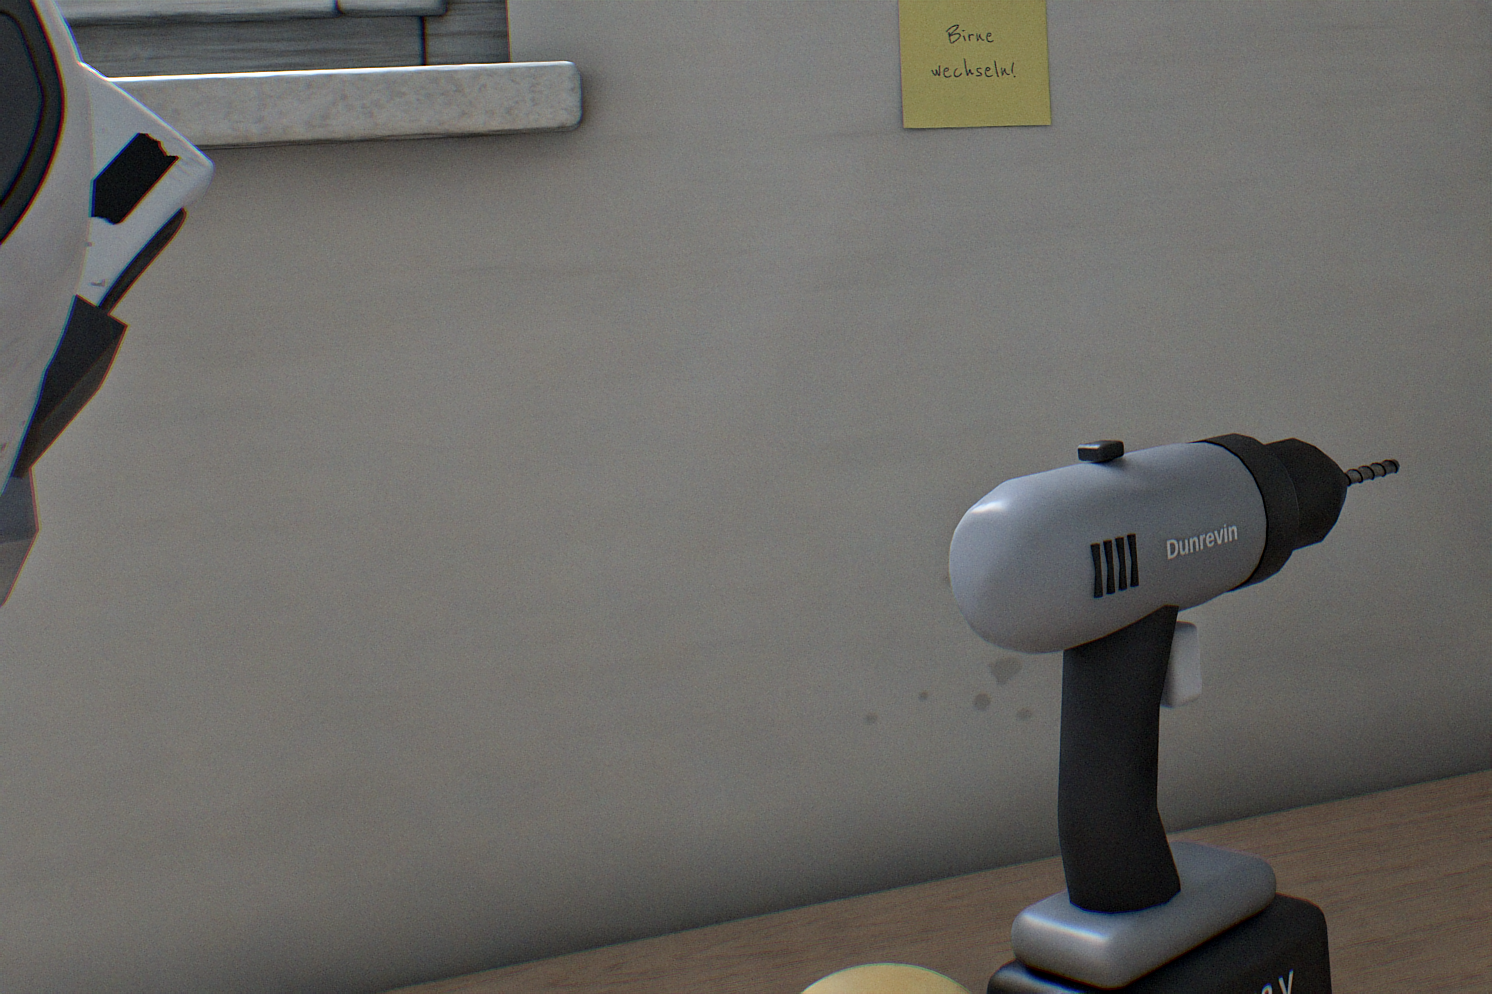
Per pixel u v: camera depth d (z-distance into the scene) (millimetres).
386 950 799
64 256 249
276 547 795
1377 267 988
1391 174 994
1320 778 956
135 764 771
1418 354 993
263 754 788
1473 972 719
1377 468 793
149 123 377
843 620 877
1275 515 693
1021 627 610
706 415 861
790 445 874
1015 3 926
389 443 813
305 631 797
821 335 882
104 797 767
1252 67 970
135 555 776
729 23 877
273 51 945
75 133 243
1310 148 979
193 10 902
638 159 858
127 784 770
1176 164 951
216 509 788
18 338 249
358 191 816
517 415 832
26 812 757
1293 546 706
